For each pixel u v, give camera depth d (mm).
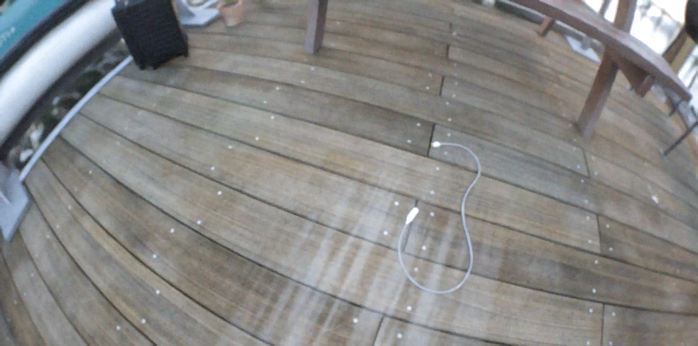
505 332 436
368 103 834
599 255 527
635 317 387
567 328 418
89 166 666
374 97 848
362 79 906
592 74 1110
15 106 646
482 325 450
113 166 669
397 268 531
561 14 447
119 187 625
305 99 839
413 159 702
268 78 908
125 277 477
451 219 598
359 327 459
